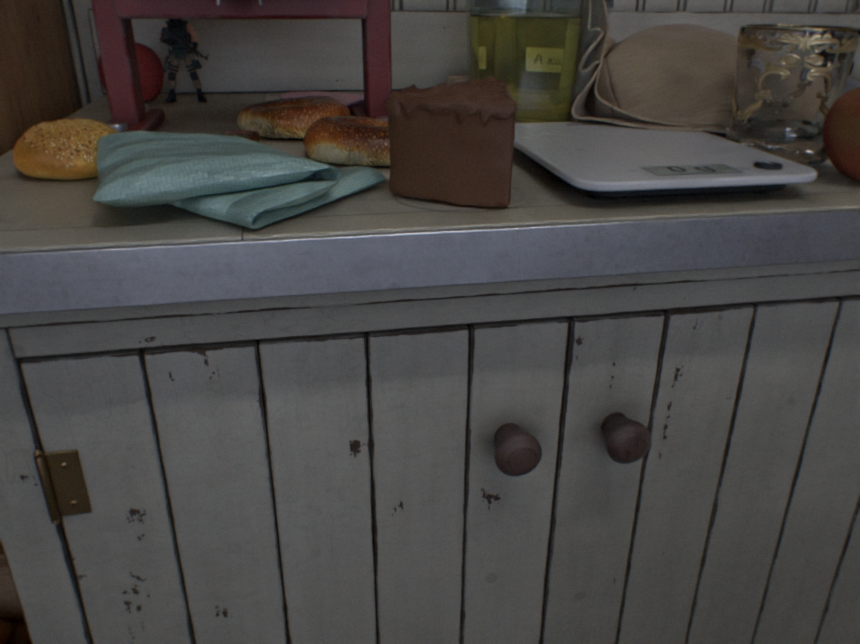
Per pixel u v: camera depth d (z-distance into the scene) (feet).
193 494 1.621
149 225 1.348
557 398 1.705
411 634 1.928
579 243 1.417
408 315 1.545
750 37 1.771
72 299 1.271
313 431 1.615
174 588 1.718
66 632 1.711
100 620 1.714
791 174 1.515
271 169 1.380
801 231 1.504
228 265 1.300
